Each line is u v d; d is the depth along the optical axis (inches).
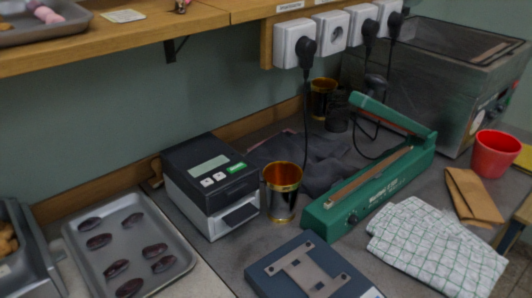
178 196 30.40
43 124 26.90
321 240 27.35
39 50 16.52
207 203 26.04
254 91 40.49
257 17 23.98
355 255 27.90
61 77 26.28
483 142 37.03
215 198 26.39
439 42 45.93
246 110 41.00
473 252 26.55
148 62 30.41
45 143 27.62
